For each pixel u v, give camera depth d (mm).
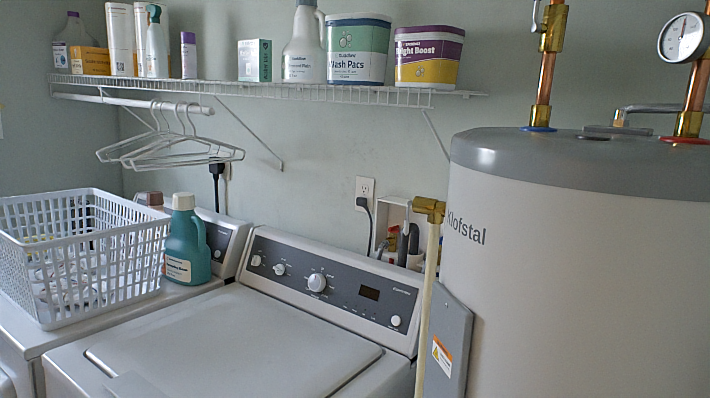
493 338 637
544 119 753
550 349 583
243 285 1484
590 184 525
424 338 927
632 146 556
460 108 1190
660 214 507
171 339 1126
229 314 1262
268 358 1064
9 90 1945
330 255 1322
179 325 1193
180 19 1872
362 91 1372
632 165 505
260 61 1302
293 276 1380
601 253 534
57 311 1260
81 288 1198
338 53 1131
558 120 1050
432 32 976
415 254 1292
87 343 1120
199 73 1850
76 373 1005
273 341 1137
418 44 1001
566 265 555
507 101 1114
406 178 1322
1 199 1463
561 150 549
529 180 568
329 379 1000
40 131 2057
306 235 1612
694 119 634
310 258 1357
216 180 1834
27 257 1526
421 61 1004
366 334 1200
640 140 638
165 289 1430
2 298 1331
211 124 1853
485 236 633
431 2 1196
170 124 2035
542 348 588
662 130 935
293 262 1392
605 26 969
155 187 2195
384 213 1356
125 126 2282
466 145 665
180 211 1450
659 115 935
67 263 1152
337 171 1480
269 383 974
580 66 1007
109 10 1778
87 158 2231
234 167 1804
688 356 540
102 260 1630
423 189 1293
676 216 505
